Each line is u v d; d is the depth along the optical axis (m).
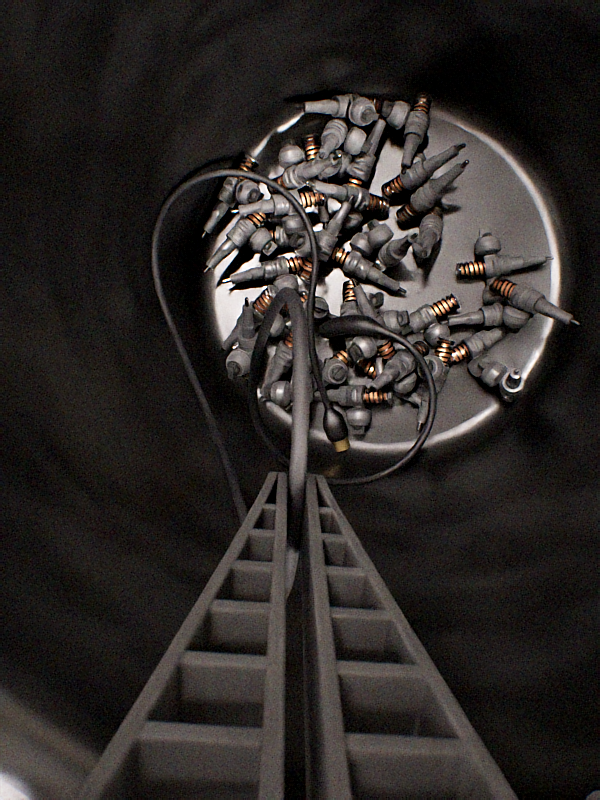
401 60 0.329
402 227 0.355
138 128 0.270
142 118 0.269
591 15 0.255
